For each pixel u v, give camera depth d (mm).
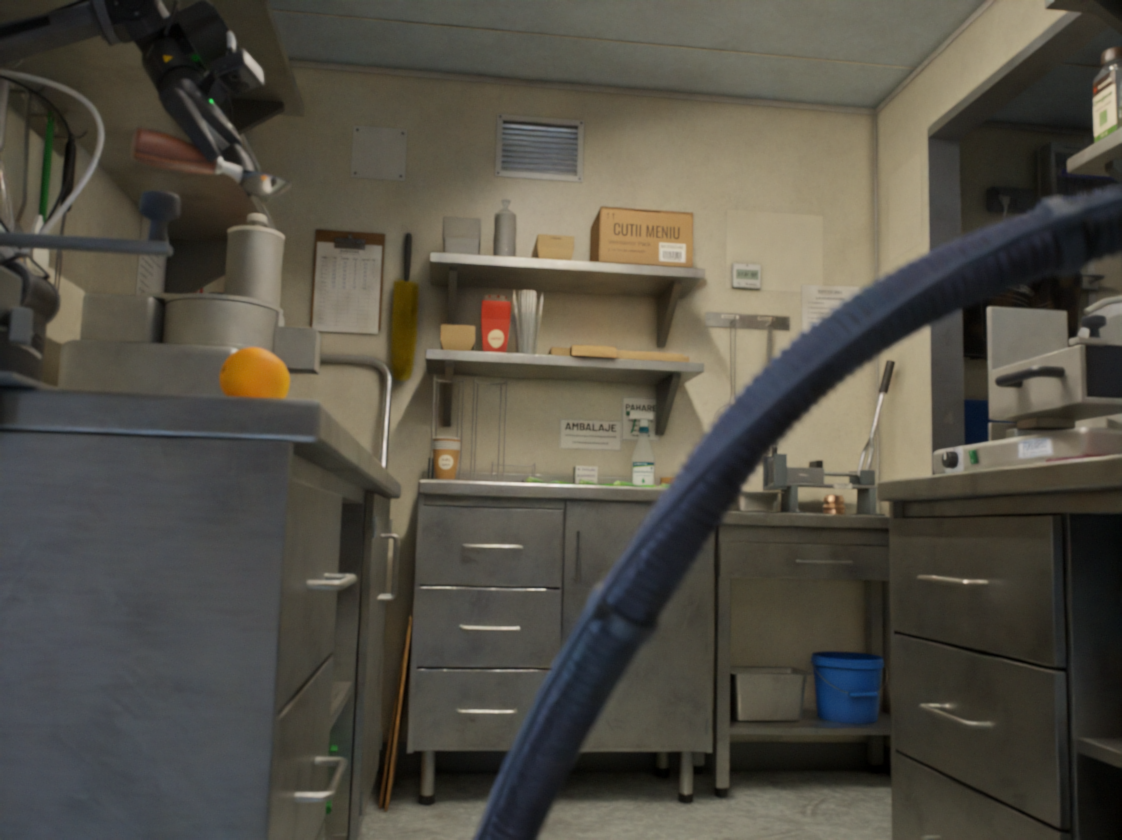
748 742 3225
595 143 3376
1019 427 1677
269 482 888
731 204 3416
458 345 3000
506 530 2775
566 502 2805
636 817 2650
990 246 426
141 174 2004
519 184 3326
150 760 851
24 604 851
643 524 461
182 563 871
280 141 3238
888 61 3169
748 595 3277
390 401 3124
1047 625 1391
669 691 2785
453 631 2727
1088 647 1368
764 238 3417
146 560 868
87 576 860
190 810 851
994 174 3557
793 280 3414
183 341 1717
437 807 2693
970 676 1587
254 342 1751
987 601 1546
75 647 853
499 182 3318
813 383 438
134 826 844
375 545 2060
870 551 2993
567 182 3348
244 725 864
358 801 1912
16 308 868
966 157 3550
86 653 853
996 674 1513
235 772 859
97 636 856
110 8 1155
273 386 995
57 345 1792
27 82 1595
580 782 3005
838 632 3303
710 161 3423
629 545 462
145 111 1695
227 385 986
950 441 3017
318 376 3173
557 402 3263
